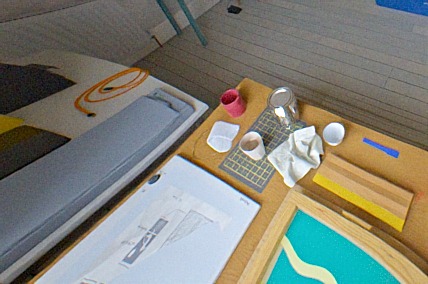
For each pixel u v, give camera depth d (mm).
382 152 1068
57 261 990
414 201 925
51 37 2291
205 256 877
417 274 764
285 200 940
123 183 1189
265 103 1281
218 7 3390
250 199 954
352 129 1152
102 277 920
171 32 2995
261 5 3352
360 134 1132
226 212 934
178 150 1130
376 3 3162
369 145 1094
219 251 875
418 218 887
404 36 2754
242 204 945
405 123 2047
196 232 916
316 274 803
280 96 1134
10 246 1088
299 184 995
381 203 907
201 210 951
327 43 2759
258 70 2553
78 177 1172
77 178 1170
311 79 2428
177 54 2792
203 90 2411
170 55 2787
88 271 938
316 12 3164
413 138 1953
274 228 854
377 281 784
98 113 1446
